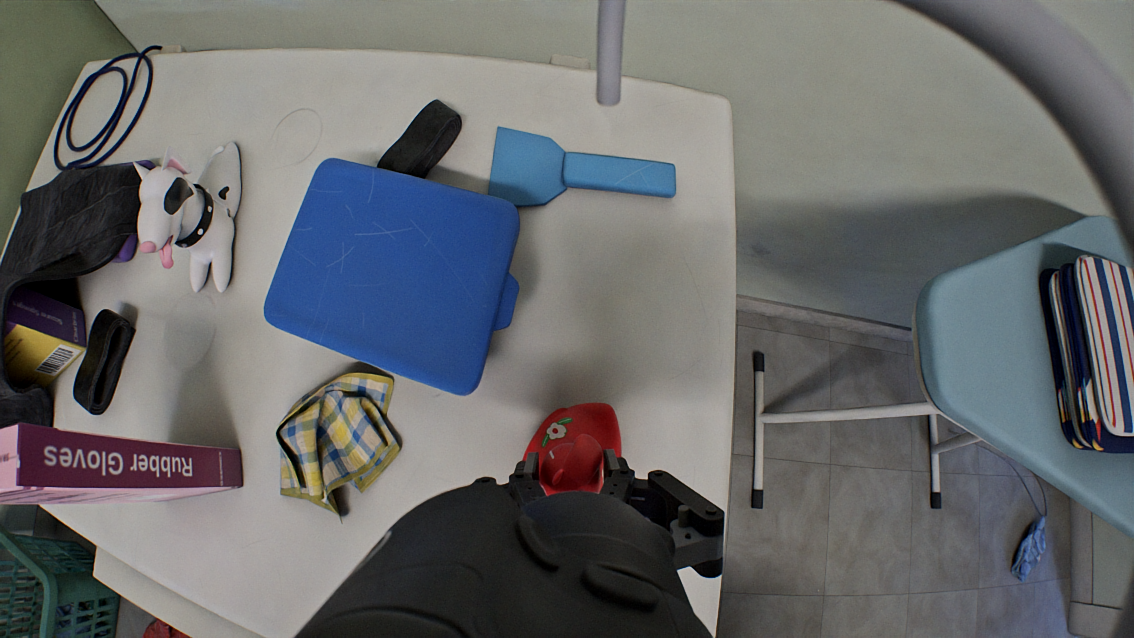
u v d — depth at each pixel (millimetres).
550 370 356
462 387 284
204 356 355
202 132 425
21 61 395
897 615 1004
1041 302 334
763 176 711
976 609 989
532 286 375
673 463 336
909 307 1035
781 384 1198
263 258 382
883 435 1152
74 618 789
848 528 1082
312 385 350
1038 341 322
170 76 453
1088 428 266
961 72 420
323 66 446
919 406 812
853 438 1152
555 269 380
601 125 421
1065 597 966
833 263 921
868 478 1119
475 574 59
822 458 1138
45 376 329
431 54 449
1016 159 498
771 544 1077
